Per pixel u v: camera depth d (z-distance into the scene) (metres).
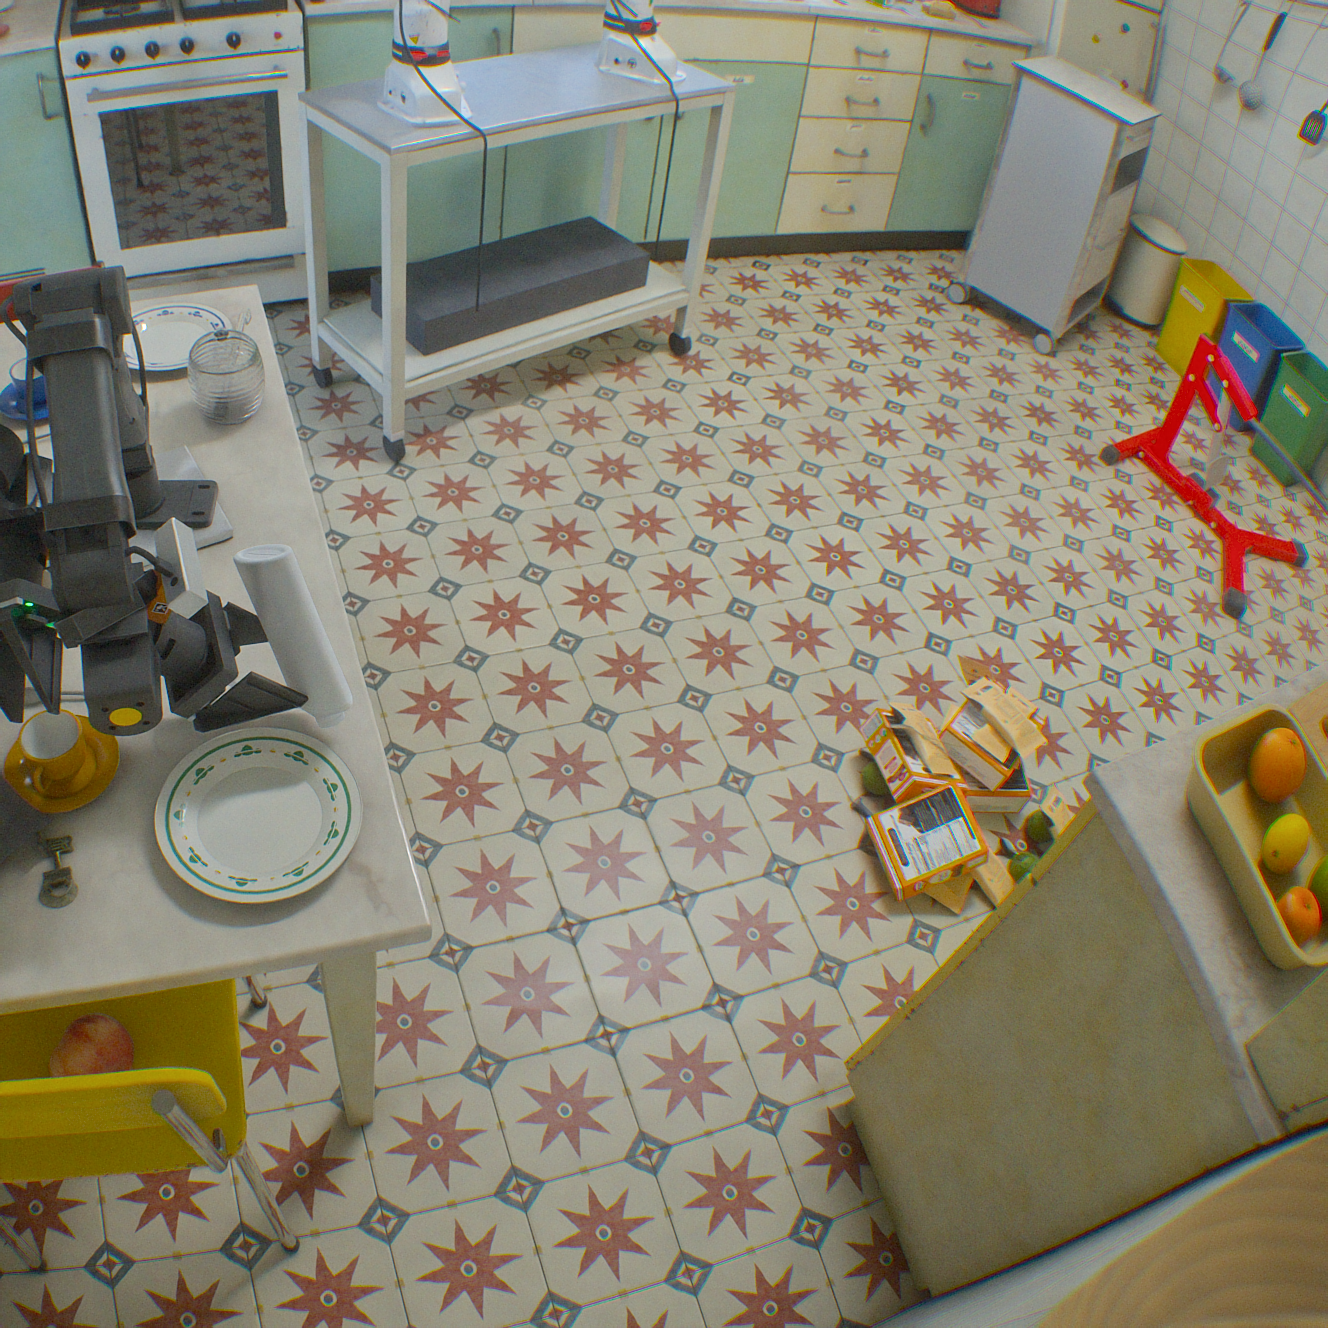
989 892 1.651
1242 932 0.708
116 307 0.836
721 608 2.174
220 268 2.811
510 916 1.695
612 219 2.864
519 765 1.907
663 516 2.377
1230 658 2.035
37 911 0.890
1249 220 2.569
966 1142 1.086
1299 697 0.891
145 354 1.491
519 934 1.672
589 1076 1.499
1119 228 2.743
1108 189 2.447
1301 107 2.176
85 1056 1.011
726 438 2.582
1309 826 0.765
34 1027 1.109
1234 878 0.734
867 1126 1.371
